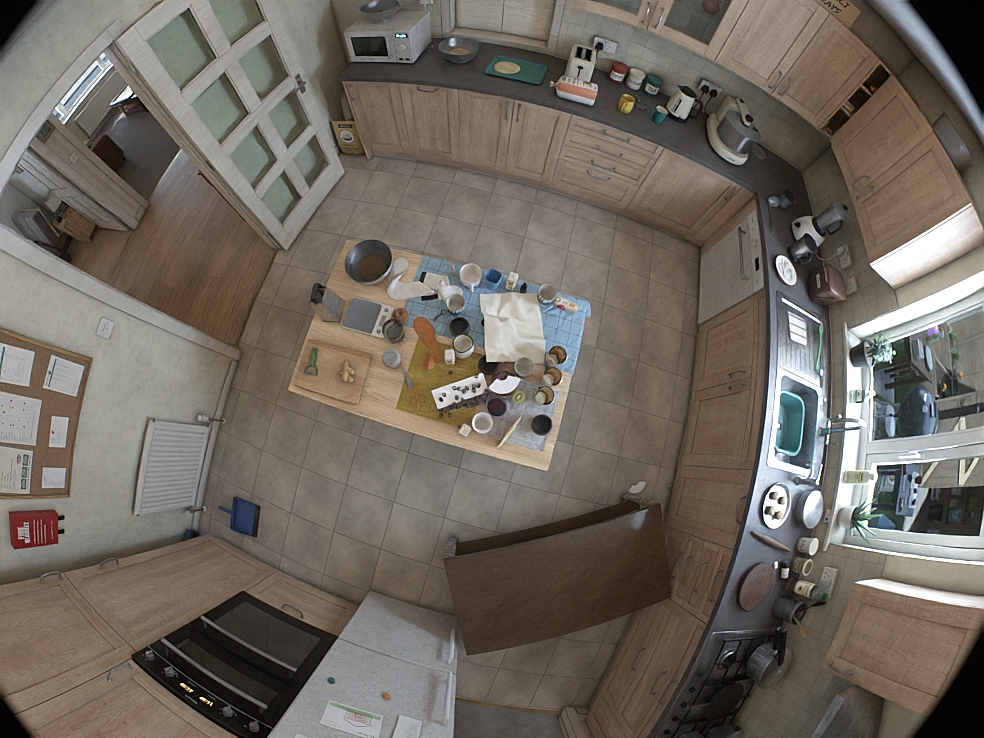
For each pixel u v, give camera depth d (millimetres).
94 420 1082
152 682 561
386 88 1821
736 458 1511
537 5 1456
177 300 2365
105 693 361
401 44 1556
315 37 1614
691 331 2357
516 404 1493
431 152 2382
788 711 704
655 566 1638
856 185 946
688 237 2456
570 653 1922
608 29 1420
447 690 1106
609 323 2355
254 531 2048
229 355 2147
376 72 1705
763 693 938
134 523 1381
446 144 2272
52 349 774
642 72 1609
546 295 1569
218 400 2142
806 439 1373
